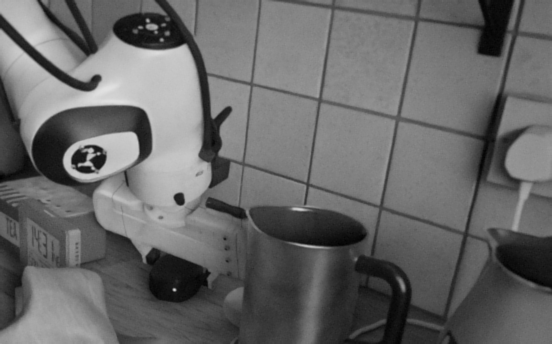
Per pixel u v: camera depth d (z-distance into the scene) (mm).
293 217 699
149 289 902
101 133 669
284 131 957
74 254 787
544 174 701
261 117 976
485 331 532
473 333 541
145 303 868
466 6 762
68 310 672
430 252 865
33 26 718
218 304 878
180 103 693
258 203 1018
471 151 800
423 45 804
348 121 890
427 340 831
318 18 880
